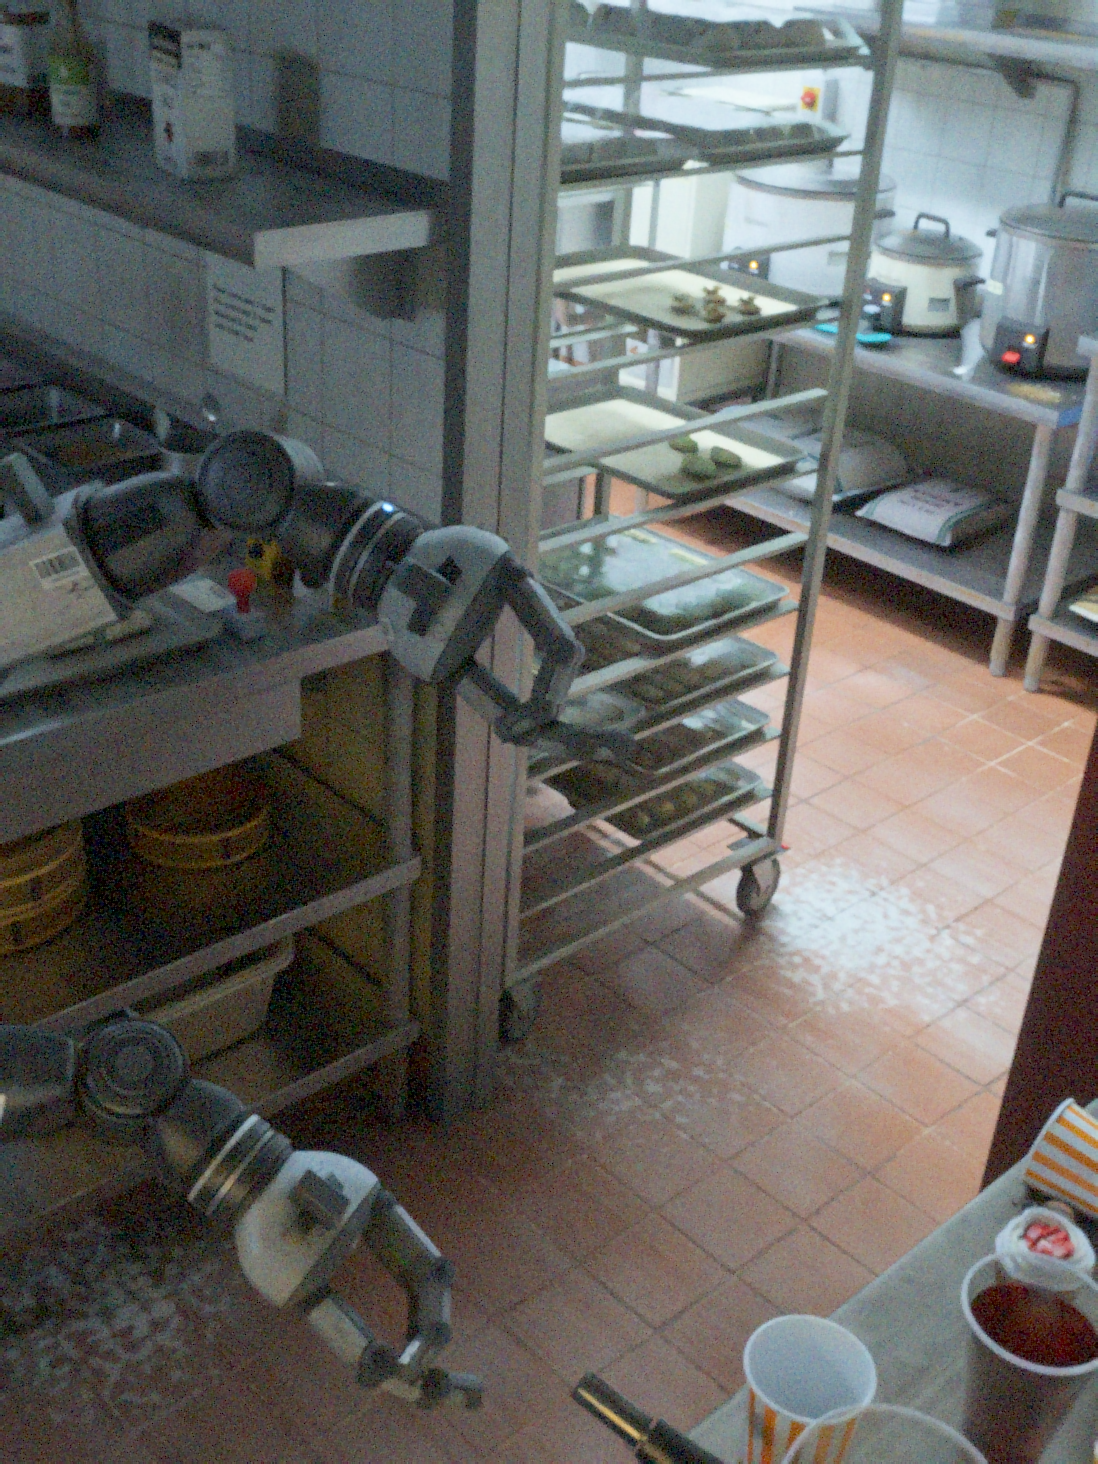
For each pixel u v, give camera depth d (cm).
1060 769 366.6
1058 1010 198.1
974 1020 286.2
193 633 200.8
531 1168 249.0
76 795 194.2
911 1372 109.5
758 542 474.8
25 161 207.7
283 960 234.2
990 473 461.8
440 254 194.0
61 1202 211.3
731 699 276.0
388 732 221.0
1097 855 187.3
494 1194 243.9
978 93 429.7
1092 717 389.5
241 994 234.2
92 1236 232.5
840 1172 251.8
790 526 439.5
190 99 191.5
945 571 411.6
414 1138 253.5
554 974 291.5
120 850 229.7
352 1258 231.6
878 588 450.1
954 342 414.5
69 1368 212.6
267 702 208.8
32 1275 226.0
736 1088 267.4
